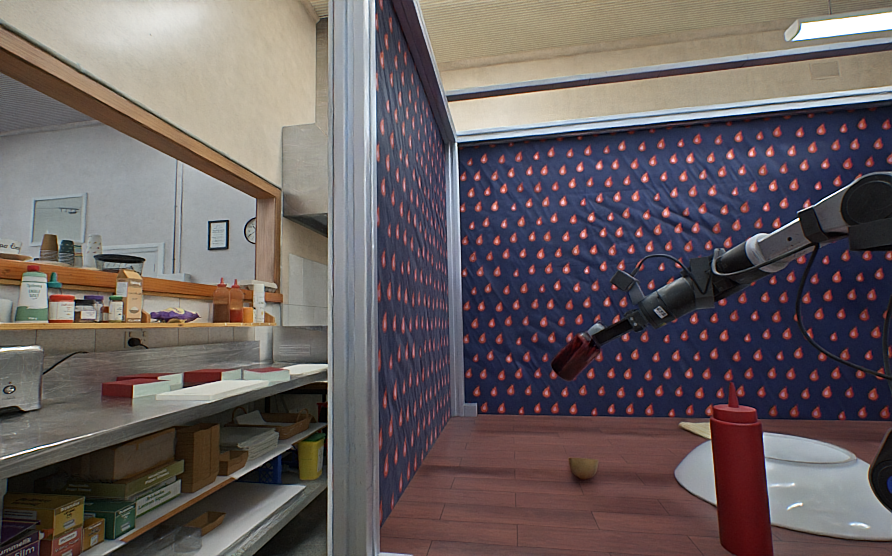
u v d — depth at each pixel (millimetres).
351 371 452
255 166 2836
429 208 1041
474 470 804
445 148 1347
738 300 1194
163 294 2007
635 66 4265
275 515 1799
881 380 1116
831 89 3942
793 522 554
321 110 3780
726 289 633
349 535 437
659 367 1217
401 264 749
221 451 1777
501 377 1295
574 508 632
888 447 403
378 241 620
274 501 1871
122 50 1858
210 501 1886
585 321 1264
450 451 927
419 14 801
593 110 4299
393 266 696
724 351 1190
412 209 852
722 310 1199
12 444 872
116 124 1921
